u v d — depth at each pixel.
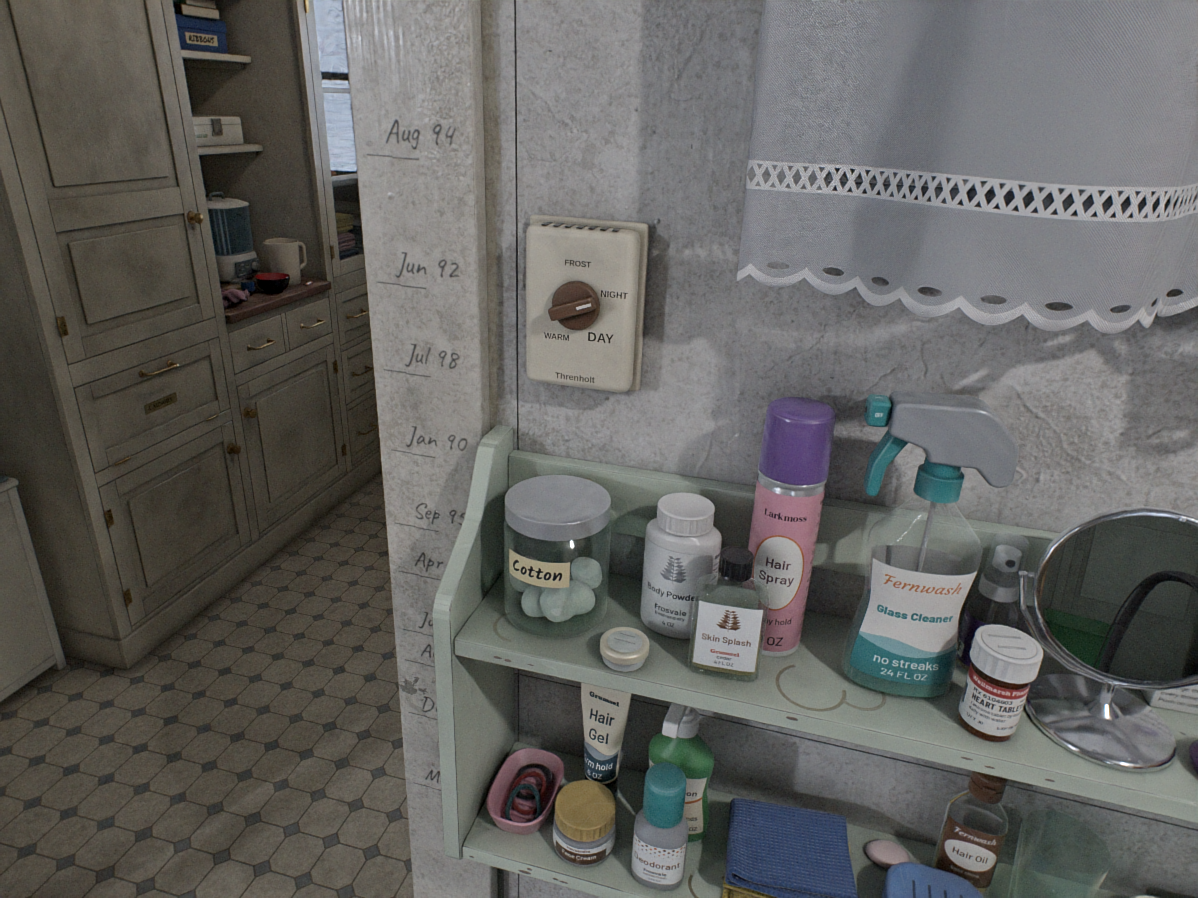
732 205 0.571
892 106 0.460
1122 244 0.422
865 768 0.726
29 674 2.203
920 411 0.505
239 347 2.570
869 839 0.738
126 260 2.115
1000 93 0.412
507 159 0.603
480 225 0.615
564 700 0.793
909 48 0.446
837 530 0.629
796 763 0.745
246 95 2.795
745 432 0.634
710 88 0.547
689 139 0.562
